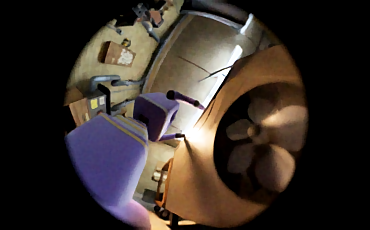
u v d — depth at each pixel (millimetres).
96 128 135
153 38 995
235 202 71
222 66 2169
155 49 1397
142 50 1039
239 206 55
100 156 93
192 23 1285
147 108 474
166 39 1226
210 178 200
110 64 584
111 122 200
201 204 136
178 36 1647
